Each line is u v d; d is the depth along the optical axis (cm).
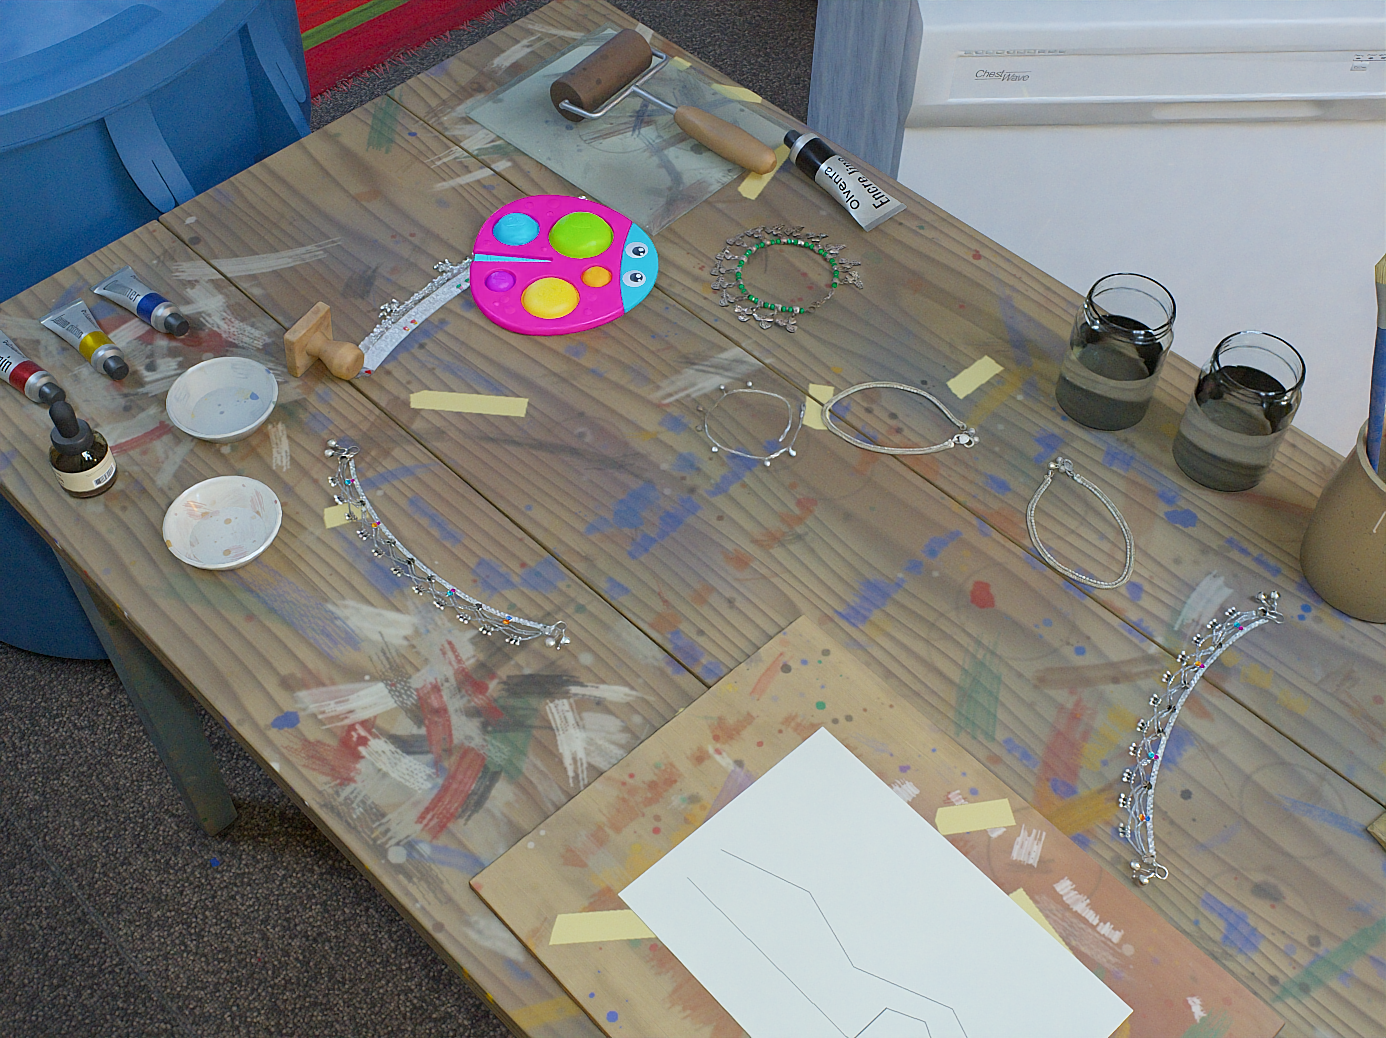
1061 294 133.7
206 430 122.2
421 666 109.9
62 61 133.6
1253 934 98.9
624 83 146.4
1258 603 114.4
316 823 104.8
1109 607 114.1
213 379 124.5
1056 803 104.2
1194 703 109.1
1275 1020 94.6
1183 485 121.1
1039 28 136.8
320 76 270.4
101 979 173.1
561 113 145.4
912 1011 94.4
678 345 129.3
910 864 100.3
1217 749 107.0
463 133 145.4
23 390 123.1
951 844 101.2
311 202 139.2
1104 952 97.0
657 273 134.4
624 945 96.8
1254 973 97.3
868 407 125.5
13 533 175.1
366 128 145.6
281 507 118.3
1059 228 159.0
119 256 134.6
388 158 143.0
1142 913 98.6
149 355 127.6
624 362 128.0
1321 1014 95.8
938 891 99.2
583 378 126.9
